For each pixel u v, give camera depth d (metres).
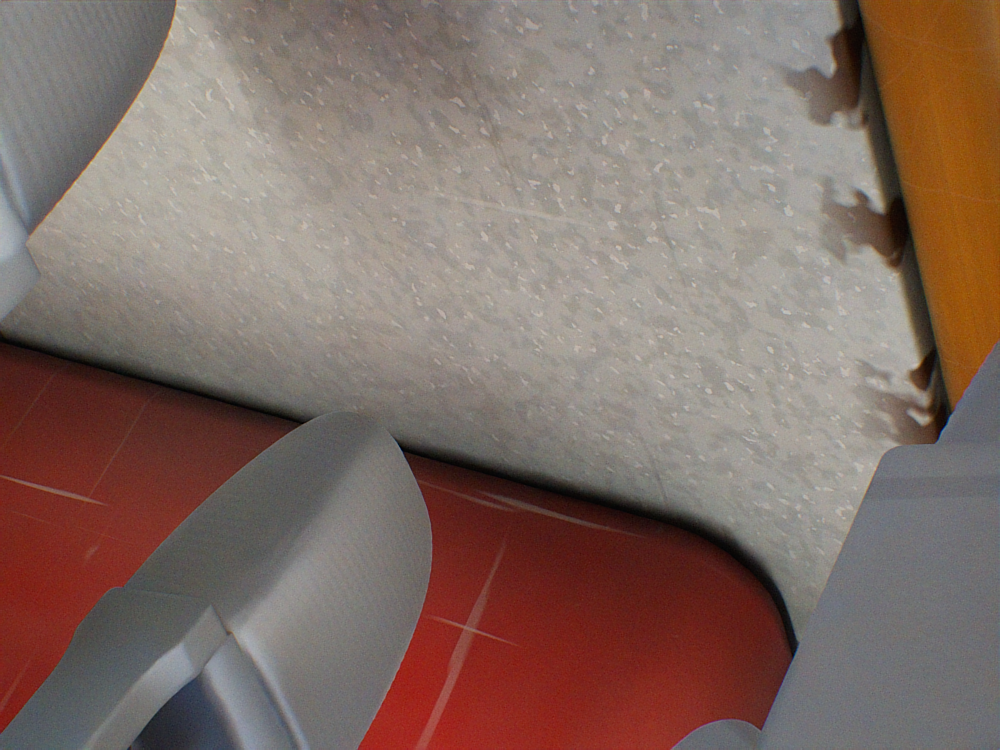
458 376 0.319
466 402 0.323
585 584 0.313
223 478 0.342
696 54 0.248
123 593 0.211
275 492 0.218
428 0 0.263
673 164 0.263
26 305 0.365
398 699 0.309
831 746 0.114
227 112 0.299
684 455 0.307
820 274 0.265
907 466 0.128
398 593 0.222
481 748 0.301
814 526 0.305
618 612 0.309
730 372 0.288
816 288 0.268
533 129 0.271
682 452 0.307
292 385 0.344
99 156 0.322
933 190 0.246
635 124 0.261
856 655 0.119
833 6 0.233
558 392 0.310
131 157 0.318
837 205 0.255
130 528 0.340
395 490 0.225
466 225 0.292
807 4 0.235
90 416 0.356
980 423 0.131
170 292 0.340
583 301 0.292
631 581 0.311
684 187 0.265
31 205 0.187
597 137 0.266
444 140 0.281
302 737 0.210
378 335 0.321
